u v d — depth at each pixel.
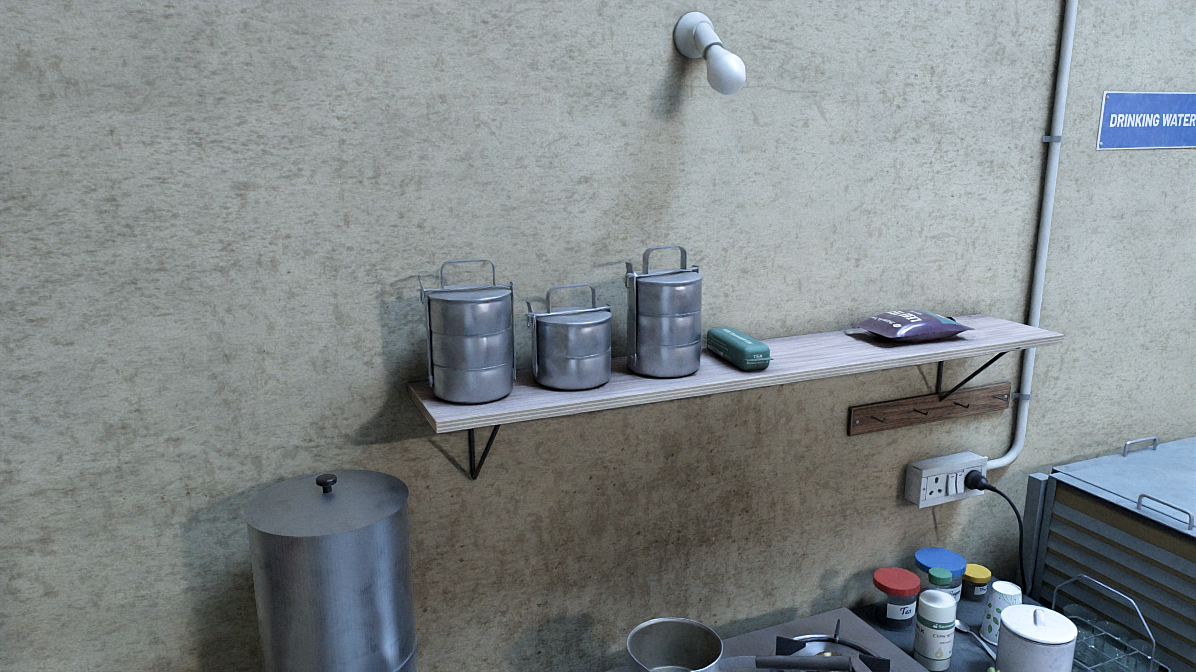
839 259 1.644
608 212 1.435
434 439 1.403
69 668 1.259
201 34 1.147
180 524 1.276
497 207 1.358
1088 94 1.803
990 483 1.951
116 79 1.121
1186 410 2.177
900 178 1.658
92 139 1.125
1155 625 1.683
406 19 1.244
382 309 1.323
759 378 1.385
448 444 1.414
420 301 1.257
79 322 1.166
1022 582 1.890
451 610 1.484
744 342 1.425
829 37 1.527
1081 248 1.898
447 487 1.431
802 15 1.496
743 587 1.731
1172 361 2.111
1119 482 1.822
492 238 1.366
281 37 1.185
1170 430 2.170
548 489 1.506
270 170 1.217
